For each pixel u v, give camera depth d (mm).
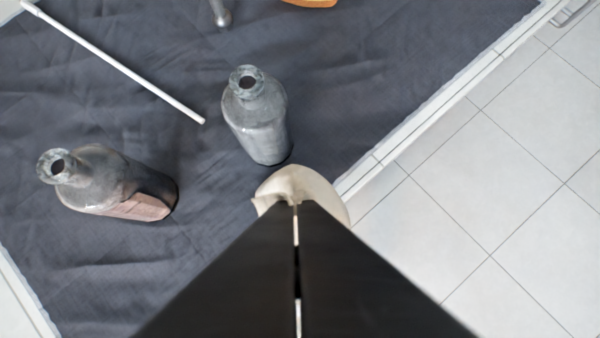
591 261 1153
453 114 1293
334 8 414
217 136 384
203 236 360
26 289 357
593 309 1120
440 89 383
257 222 86
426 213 1215
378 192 1241
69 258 362
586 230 1176
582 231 1175
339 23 409
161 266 355
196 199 369
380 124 378
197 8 424
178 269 353
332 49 402
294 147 377
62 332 345
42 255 364
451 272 1166
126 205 278
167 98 390
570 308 1124
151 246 360
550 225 1185
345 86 390
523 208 1202
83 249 363
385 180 1249
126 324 344
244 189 369
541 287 1142
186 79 402
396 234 1204
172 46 414
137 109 397
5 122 401
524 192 1214
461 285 1155
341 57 398
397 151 370
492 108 1291
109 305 349
